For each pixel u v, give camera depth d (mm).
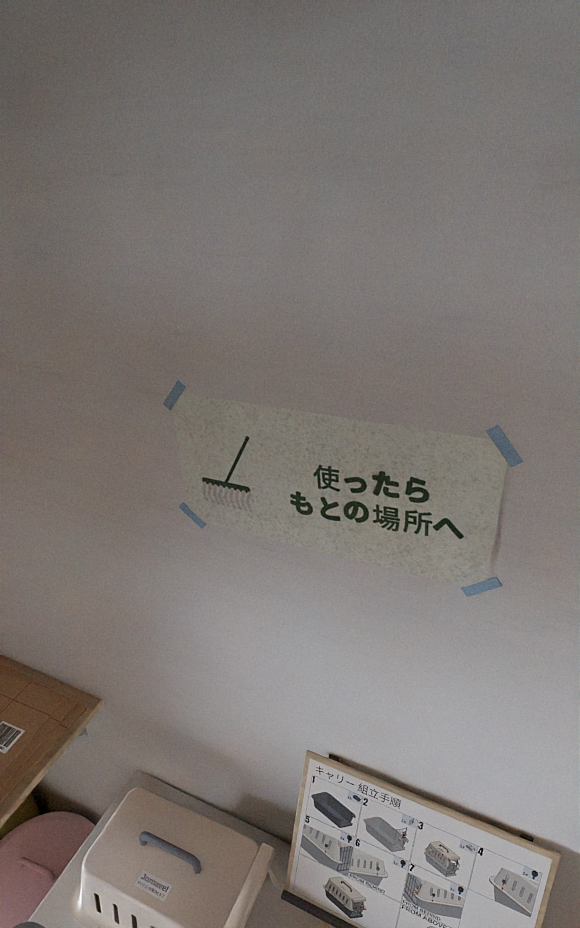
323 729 1076
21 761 1259
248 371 763
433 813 1010
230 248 689
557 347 586
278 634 999
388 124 556
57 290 839
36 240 811
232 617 1032
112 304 807
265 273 685
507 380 624
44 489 1091
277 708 1108
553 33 473
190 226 698
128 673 1293
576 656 756
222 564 974
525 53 487
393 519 773
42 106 706
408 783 1043
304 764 1106
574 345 579
